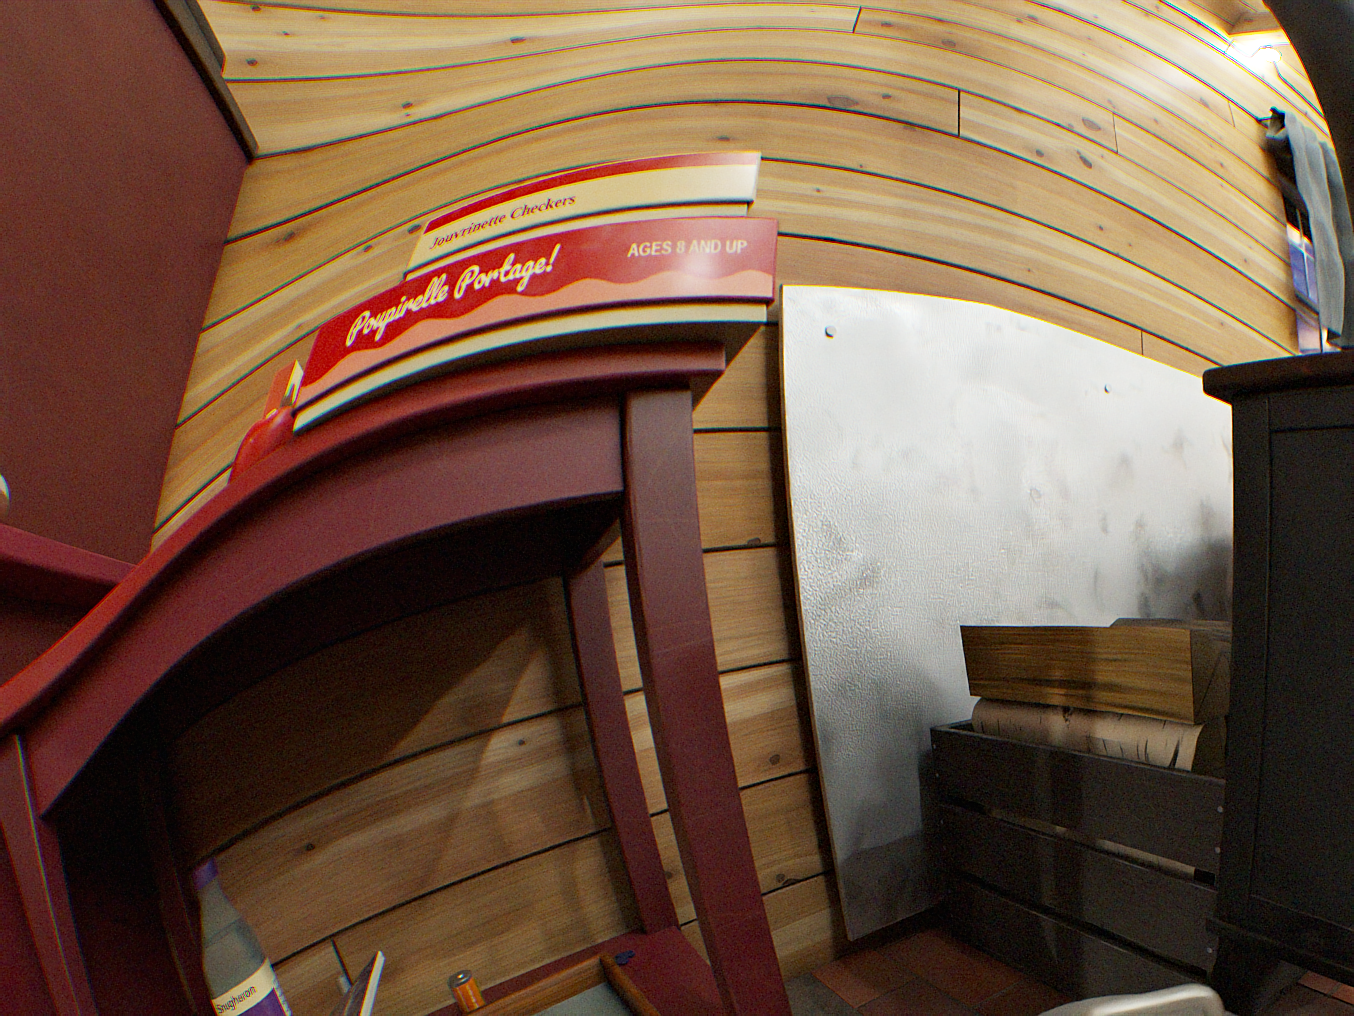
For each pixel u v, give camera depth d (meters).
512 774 0.541
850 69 0.349
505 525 0.419
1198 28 0.456
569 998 0.519
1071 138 0.630
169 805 0.204
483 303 0.138
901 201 0.550
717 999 0.531
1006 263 0.693
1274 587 0.385
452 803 0.502
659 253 0.183
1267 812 0.452
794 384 0.565
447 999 0.540
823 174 0.465
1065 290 0.775
